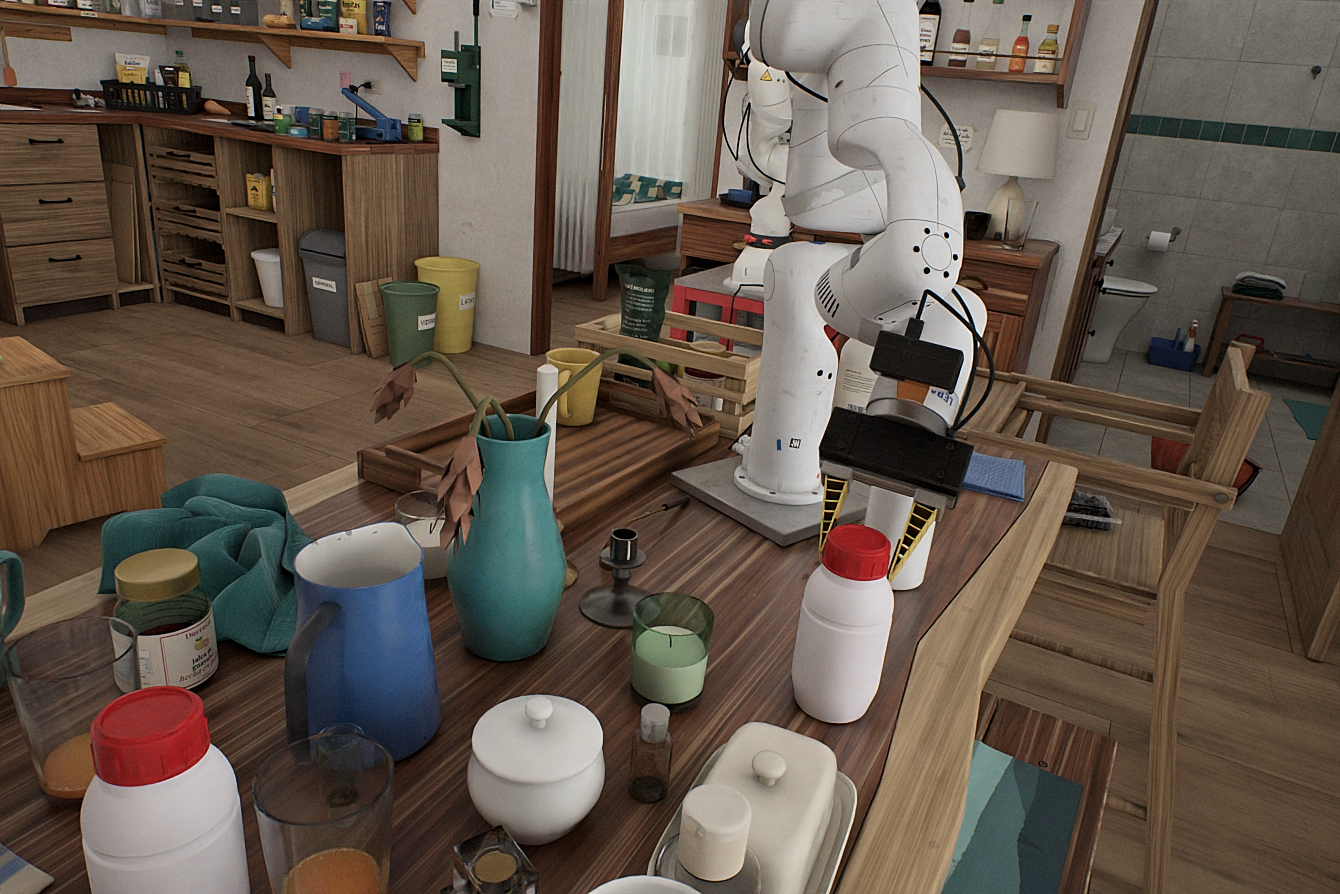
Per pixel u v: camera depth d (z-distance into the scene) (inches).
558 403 50.65
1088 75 114.70
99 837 17.96
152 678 27.91
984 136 122.35
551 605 31.37
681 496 45.97
